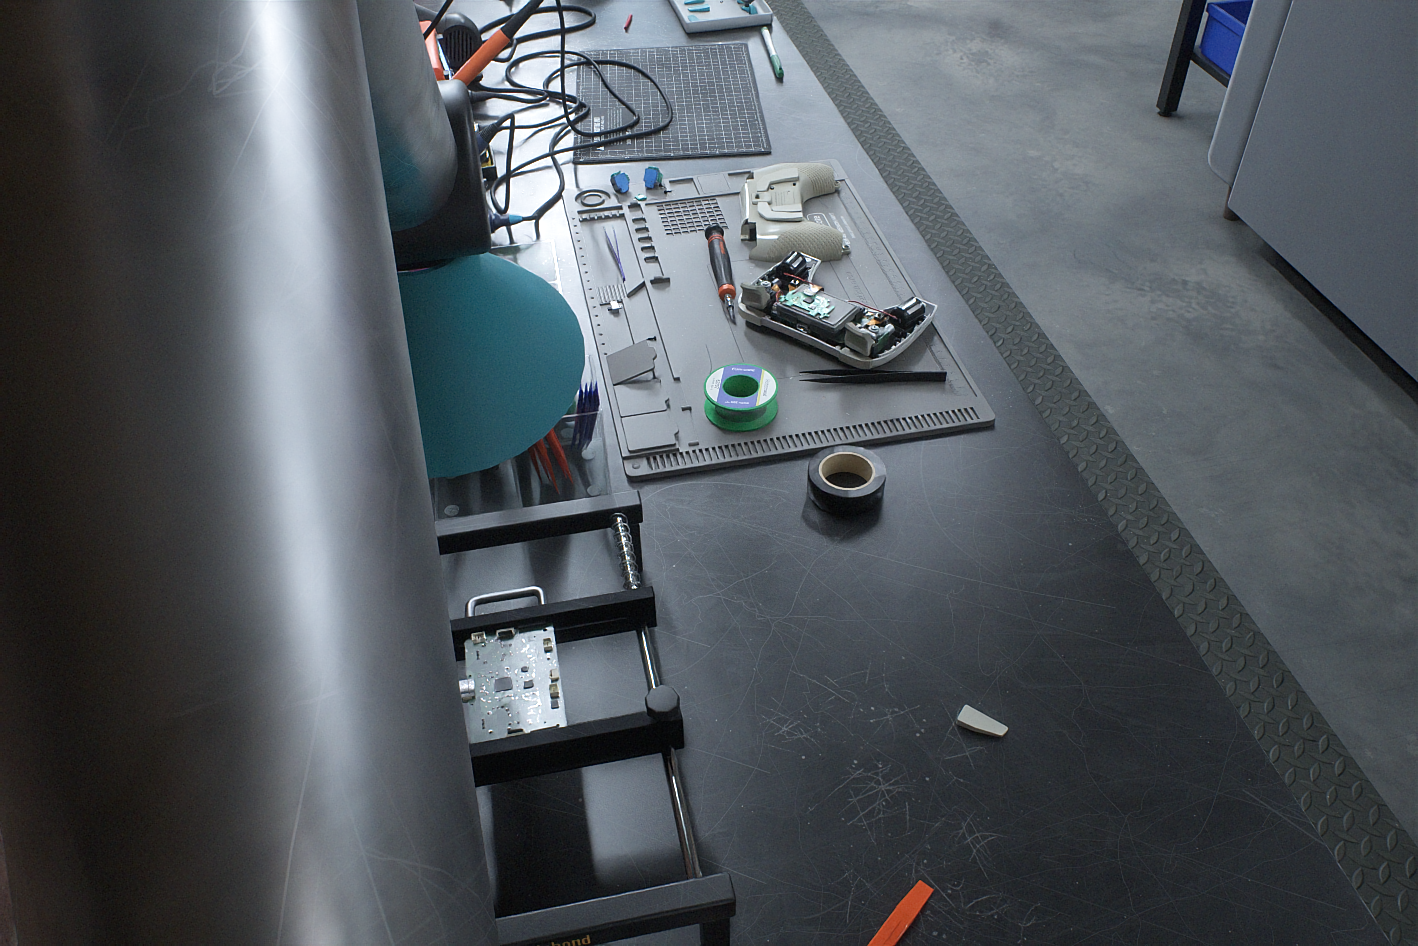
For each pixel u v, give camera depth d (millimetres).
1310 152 2137
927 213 2590
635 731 610
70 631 103
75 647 103
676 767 611
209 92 109
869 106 3000
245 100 111
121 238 105
